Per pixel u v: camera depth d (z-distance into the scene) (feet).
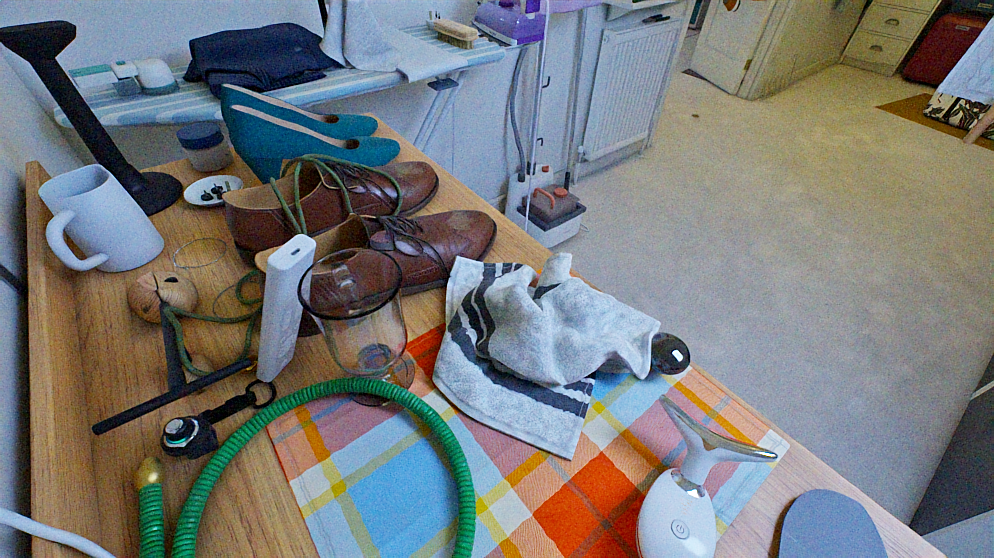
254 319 1.526
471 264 1.731
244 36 2.973
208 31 3.339
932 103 9.926
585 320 1.389
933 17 11.298
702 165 8.182
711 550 0.979
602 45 6.024
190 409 1.302
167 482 1.151
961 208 7.371
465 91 5.152
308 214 1.739
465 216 1.825
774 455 1.070
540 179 6.192
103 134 1.836
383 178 1.963
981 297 5.801
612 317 1.464
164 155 3.619
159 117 2.582
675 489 1.093
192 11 3.216
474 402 1.309
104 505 1.106
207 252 1.814
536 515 1.117
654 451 1.251
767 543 1.091
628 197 7.301
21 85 2.808
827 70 12.440
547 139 6.609
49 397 1.145
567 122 6.678
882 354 5.049
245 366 1.008
